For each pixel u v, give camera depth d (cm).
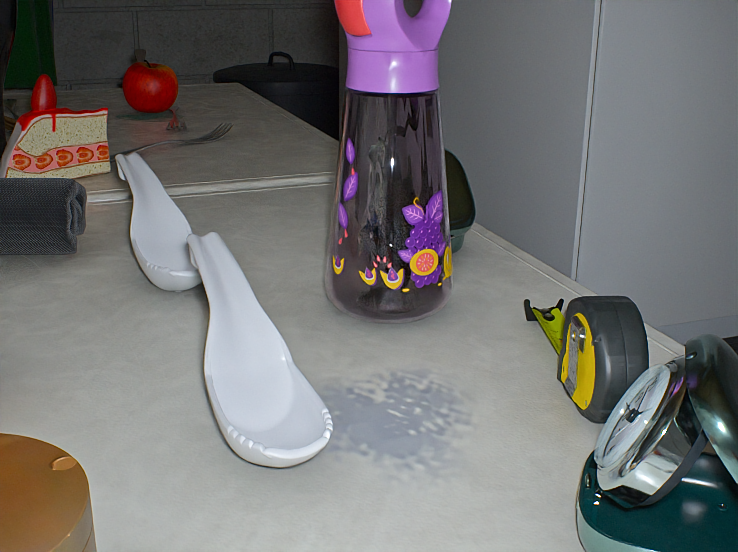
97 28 253.0
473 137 116.9
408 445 40.2
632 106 92.2
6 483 26.1
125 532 34.1
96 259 64.0
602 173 93.6
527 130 103.2
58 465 27.2
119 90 140.5
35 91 83.2
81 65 254.7
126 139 104.3
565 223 97.5
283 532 34.2
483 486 37.3
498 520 35.1
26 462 27.2
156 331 52.1
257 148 100.2
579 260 96.7
